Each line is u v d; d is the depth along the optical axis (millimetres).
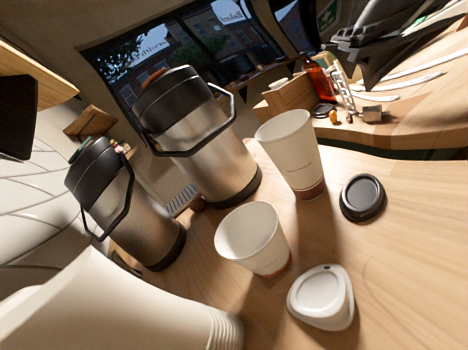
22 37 1002
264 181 403
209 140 287
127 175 326
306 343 116
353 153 287
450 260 116
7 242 214
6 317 78
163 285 304
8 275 198
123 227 292
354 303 118
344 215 212
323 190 273
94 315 69
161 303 107
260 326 148
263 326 147
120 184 298
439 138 205
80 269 72
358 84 494
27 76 288
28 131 301
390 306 110
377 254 134
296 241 238
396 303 110
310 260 199
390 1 183
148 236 322
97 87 1199
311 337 117
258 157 509
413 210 144
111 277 86
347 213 206
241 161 371
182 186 1872
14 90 287
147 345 80
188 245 375
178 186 1853
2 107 287
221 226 221
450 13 444
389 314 108
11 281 196
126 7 1143
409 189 160
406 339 102
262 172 437
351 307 114
